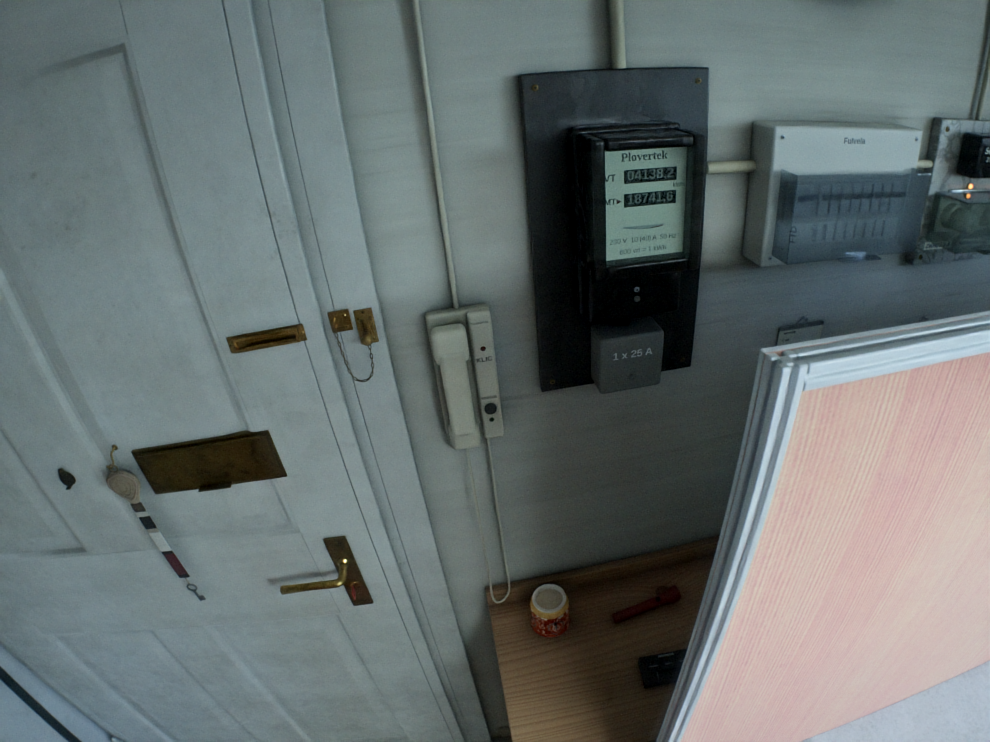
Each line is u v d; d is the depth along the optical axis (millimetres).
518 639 1054
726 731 671
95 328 659
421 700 1298
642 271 663
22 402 688
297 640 1089
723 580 406
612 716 891
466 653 1254
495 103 636
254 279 667
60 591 914
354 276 705
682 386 919
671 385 913
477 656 1275
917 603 566
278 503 880
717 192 741
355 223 669
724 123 688
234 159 584
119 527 846
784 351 309
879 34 635
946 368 345
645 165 612
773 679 590
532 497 999
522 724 896
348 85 596
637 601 1101
